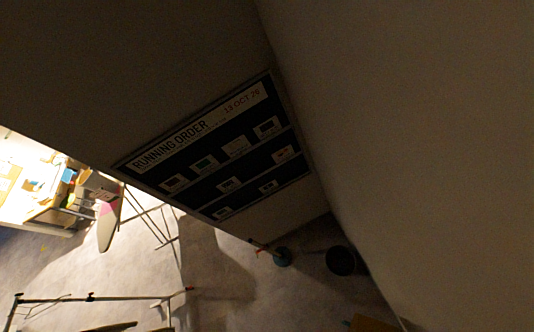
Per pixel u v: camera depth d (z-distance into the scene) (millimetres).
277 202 1674
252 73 818
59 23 547
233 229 1765
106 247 2068
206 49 701
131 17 582
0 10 502
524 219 191
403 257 603
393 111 283
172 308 2402
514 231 207
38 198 3289
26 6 510
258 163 1212
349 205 990
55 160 3730
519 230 202
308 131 978
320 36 365
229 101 857
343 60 335
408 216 419
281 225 2056
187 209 1335
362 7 236
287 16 459
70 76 633
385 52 239
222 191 1281
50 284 3402
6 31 529
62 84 642
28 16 523
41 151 4091
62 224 3759
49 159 3990
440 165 252
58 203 3877
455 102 190
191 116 854
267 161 1227
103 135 798
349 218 1217
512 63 139
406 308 1019
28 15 522
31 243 4230
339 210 1475
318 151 1011
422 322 846
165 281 2616
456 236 301
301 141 1221
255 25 698
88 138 788
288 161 1296
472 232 264
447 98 196
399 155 328
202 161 1042
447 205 281
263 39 739
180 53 684
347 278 1903
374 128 359
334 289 1899
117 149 861
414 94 231
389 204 483
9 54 560
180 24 628
